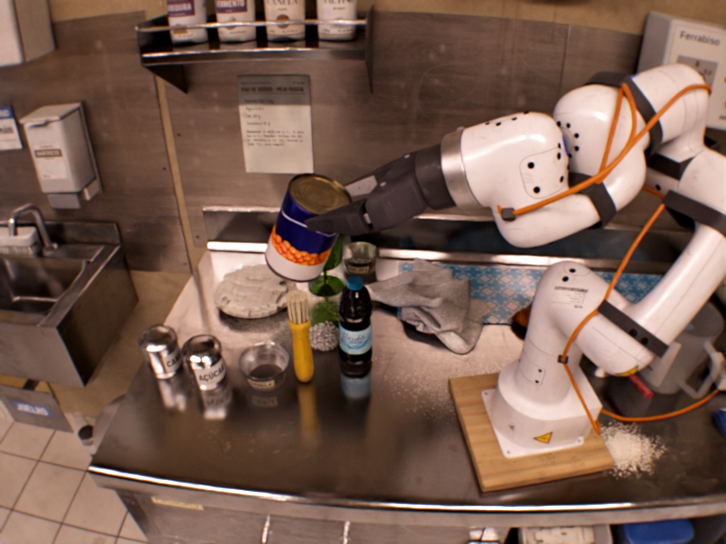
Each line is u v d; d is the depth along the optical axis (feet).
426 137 3.313
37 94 3.234
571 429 2.215
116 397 5.206
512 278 3.531
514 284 3.472
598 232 3.550
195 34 2.662
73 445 5.505
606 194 1.447
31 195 3.748
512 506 2.115
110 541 4.553
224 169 3.538
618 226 3.537
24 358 3.334
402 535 2.437
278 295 3.215
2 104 3.280
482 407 2.521
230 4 2.547
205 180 3.597
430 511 2.125
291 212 1.791
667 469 2.221
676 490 2.117
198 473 2.229
